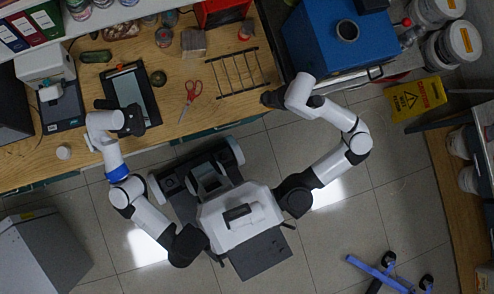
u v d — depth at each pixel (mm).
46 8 1073
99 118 1355
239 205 1451
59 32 1267
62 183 2626
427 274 2879
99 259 2621
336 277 2832
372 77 2013
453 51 2573
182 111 1871
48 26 1191
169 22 1822
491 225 2204
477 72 2837
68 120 1758
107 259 2629
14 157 1747
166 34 1809
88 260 2545
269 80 1937
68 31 1316
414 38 1945
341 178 2889
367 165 2924
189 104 1869
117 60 1847
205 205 1473
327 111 1375
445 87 2797
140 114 1549
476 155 2215
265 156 2826
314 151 2876
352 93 2949
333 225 2856
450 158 2813
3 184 1730
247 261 1439
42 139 1773
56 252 2090
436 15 2670
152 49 1873
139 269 2653
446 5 2577
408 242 2928
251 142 2820
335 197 2873
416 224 2947
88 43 1834
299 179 1486
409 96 2729
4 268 1739
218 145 2604
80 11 1255
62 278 1937
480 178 2226
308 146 2873
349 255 2767
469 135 2235
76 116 1764
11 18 1038
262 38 1948
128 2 1312
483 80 2797
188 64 1890
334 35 1578
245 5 1787
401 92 2795
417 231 2945
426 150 3003
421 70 3049
